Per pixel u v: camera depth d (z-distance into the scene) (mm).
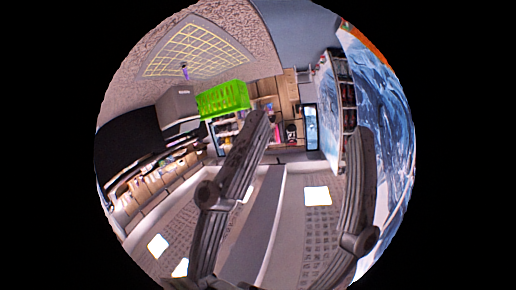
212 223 51
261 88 3192
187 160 3954
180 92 322
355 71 655
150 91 230
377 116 550
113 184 189
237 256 1089
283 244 1449
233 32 132
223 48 184
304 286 644
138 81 133
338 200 1911
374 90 475
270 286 789
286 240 1506
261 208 1863
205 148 4531
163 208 2376
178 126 343
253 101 3438
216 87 491
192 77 291
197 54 173
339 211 1662
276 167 3100
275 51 244
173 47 107
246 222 1631
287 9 371
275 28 788
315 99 2868
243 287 54
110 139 158
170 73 200
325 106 2198
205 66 250
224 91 489
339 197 1970
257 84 3171
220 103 520
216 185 56
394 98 232
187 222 2128
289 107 3183
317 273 783
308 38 955
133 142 280
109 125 141
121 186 1412
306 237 1448
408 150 169
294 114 3022
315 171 3026
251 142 64
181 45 114
